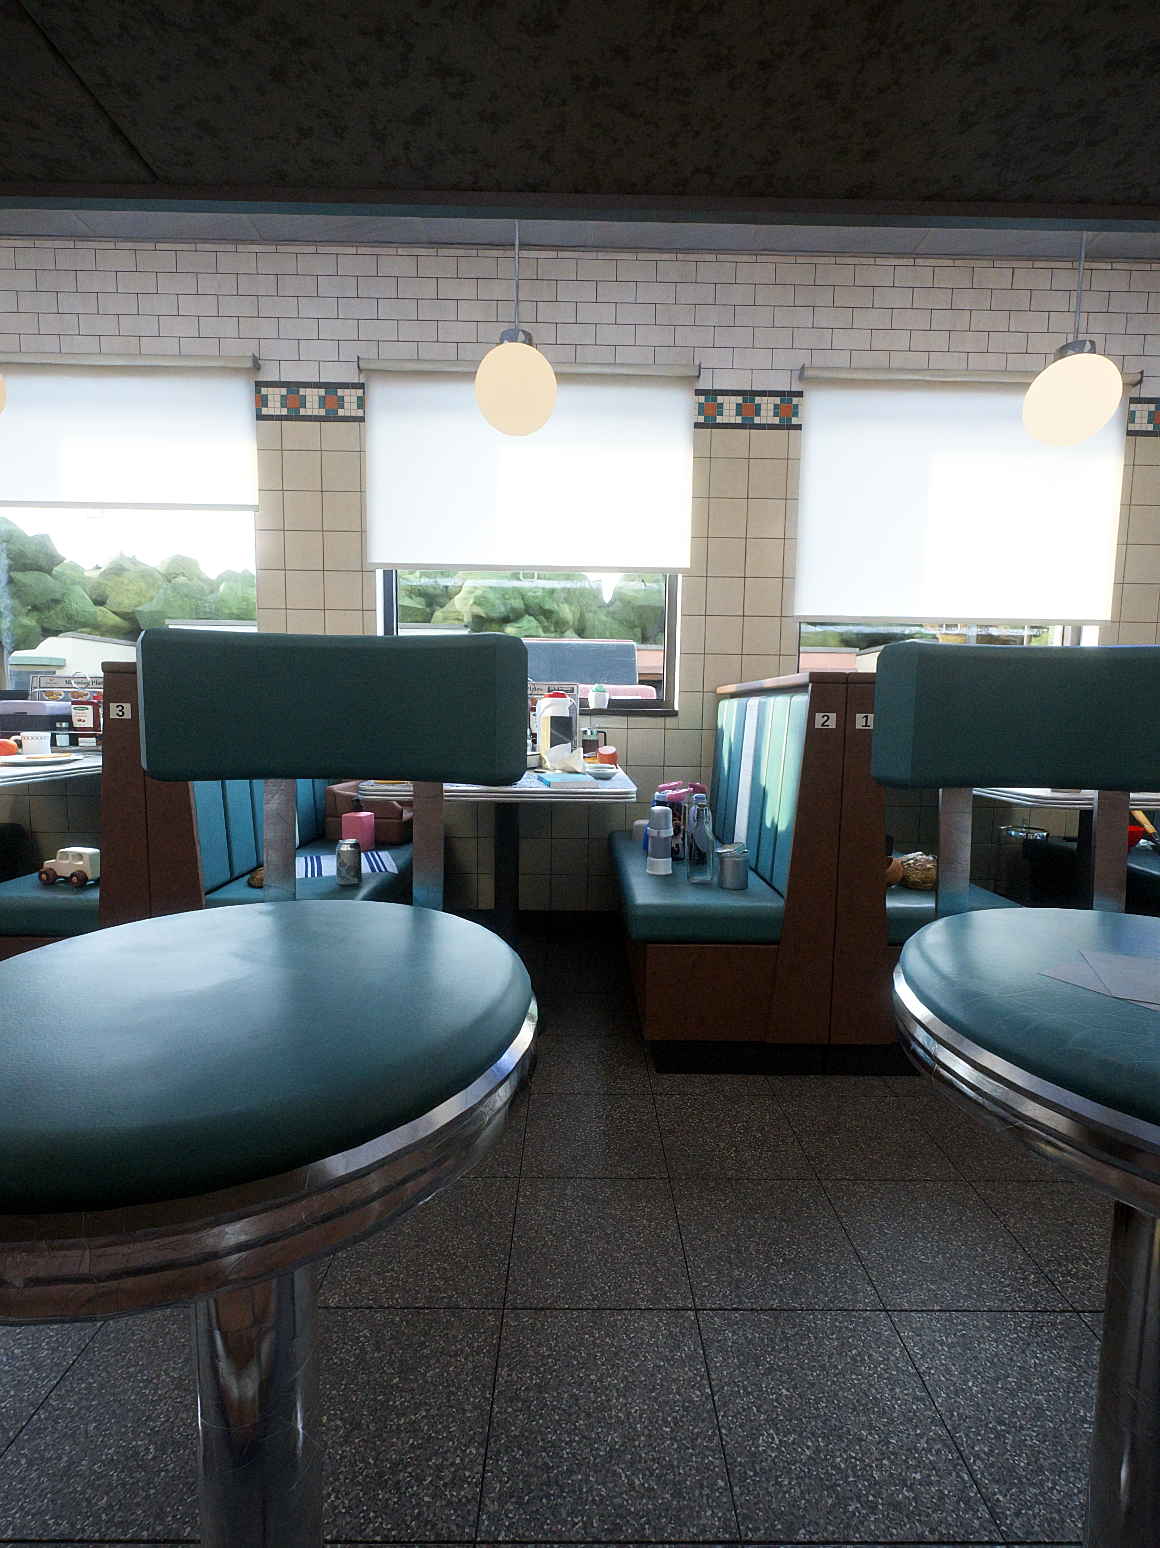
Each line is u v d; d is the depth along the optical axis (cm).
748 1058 178.2
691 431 268.4
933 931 53.1
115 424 266.4
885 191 13.7
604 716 281.1
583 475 269.7
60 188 13.8
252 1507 42.8
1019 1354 101.3
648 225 249.9
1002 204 14.0
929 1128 156.5
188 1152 26.7
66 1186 25.5
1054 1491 83.5
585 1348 101.3
